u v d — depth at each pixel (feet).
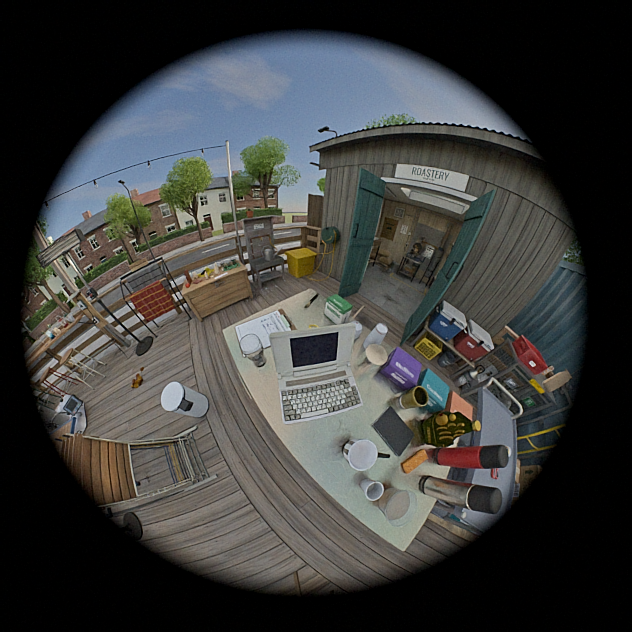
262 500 1.344
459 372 3.235
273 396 1.449
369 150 3.070
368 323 6.268
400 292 8.816
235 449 2.332
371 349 1.620
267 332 2.195
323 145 3.670
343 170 4.585
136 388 2.603
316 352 1.521
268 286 8.419
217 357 4.528
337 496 0.581
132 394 2.356
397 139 2.021
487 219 1.456
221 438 2.464
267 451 2.425
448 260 3.149
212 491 1.225
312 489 1.674
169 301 4.691
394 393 1.431
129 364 3.183
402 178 3.046
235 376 4.070
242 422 2.960
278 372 1.509
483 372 2.494
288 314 2.559
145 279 3.660
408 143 1.885
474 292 2.811
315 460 0.900
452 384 3.419
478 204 1.261
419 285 10.278
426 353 4.535
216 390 3.570
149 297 3.800
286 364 1.492
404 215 9.416
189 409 2.250
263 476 1.869
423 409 1.176
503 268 1.567
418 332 5.745
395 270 11.652
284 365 1.492
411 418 1.126
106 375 2.211
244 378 1.587
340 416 1.278
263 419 3.126
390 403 1.334
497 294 1.994
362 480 0.685
